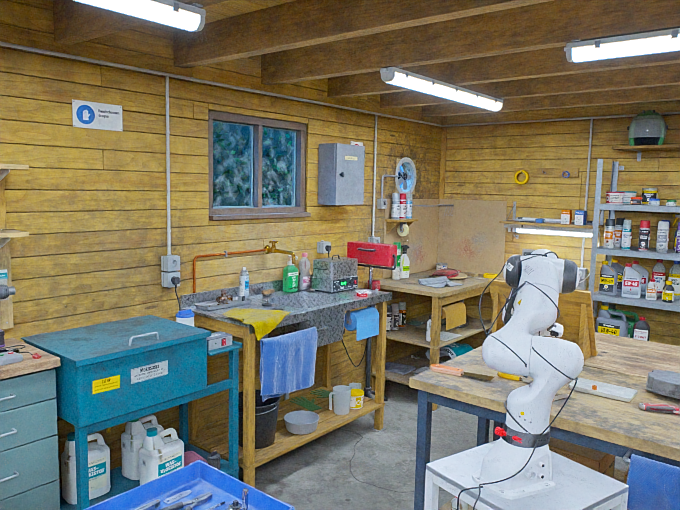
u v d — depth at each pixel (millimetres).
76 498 2475
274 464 3274
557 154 4455
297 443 3138
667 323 4062
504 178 4739
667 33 2077
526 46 2406
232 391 2771
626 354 2465
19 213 2447
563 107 4122
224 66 3200
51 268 2570
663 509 1561
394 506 2869
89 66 2621
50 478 2219
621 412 1815
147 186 2900
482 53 2534
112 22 2192
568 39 2298
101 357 2202
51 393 2193
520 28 2416
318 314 3145
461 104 4562
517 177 4620
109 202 2752
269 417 3055
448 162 5050
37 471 2178
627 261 4196
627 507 1611
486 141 4813
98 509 1232
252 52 2607
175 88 2974
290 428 3250
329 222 4008
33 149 2467
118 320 2764
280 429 3319
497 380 2094
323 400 3775
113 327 2630
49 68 2489
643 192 3953
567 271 1711
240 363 3486
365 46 2919
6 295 2310
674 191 3975
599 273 4325
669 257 3667
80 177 2634
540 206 4567
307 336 2999
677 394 1900
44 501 2208
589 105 4000
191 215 3119
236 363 2768
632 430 1679
